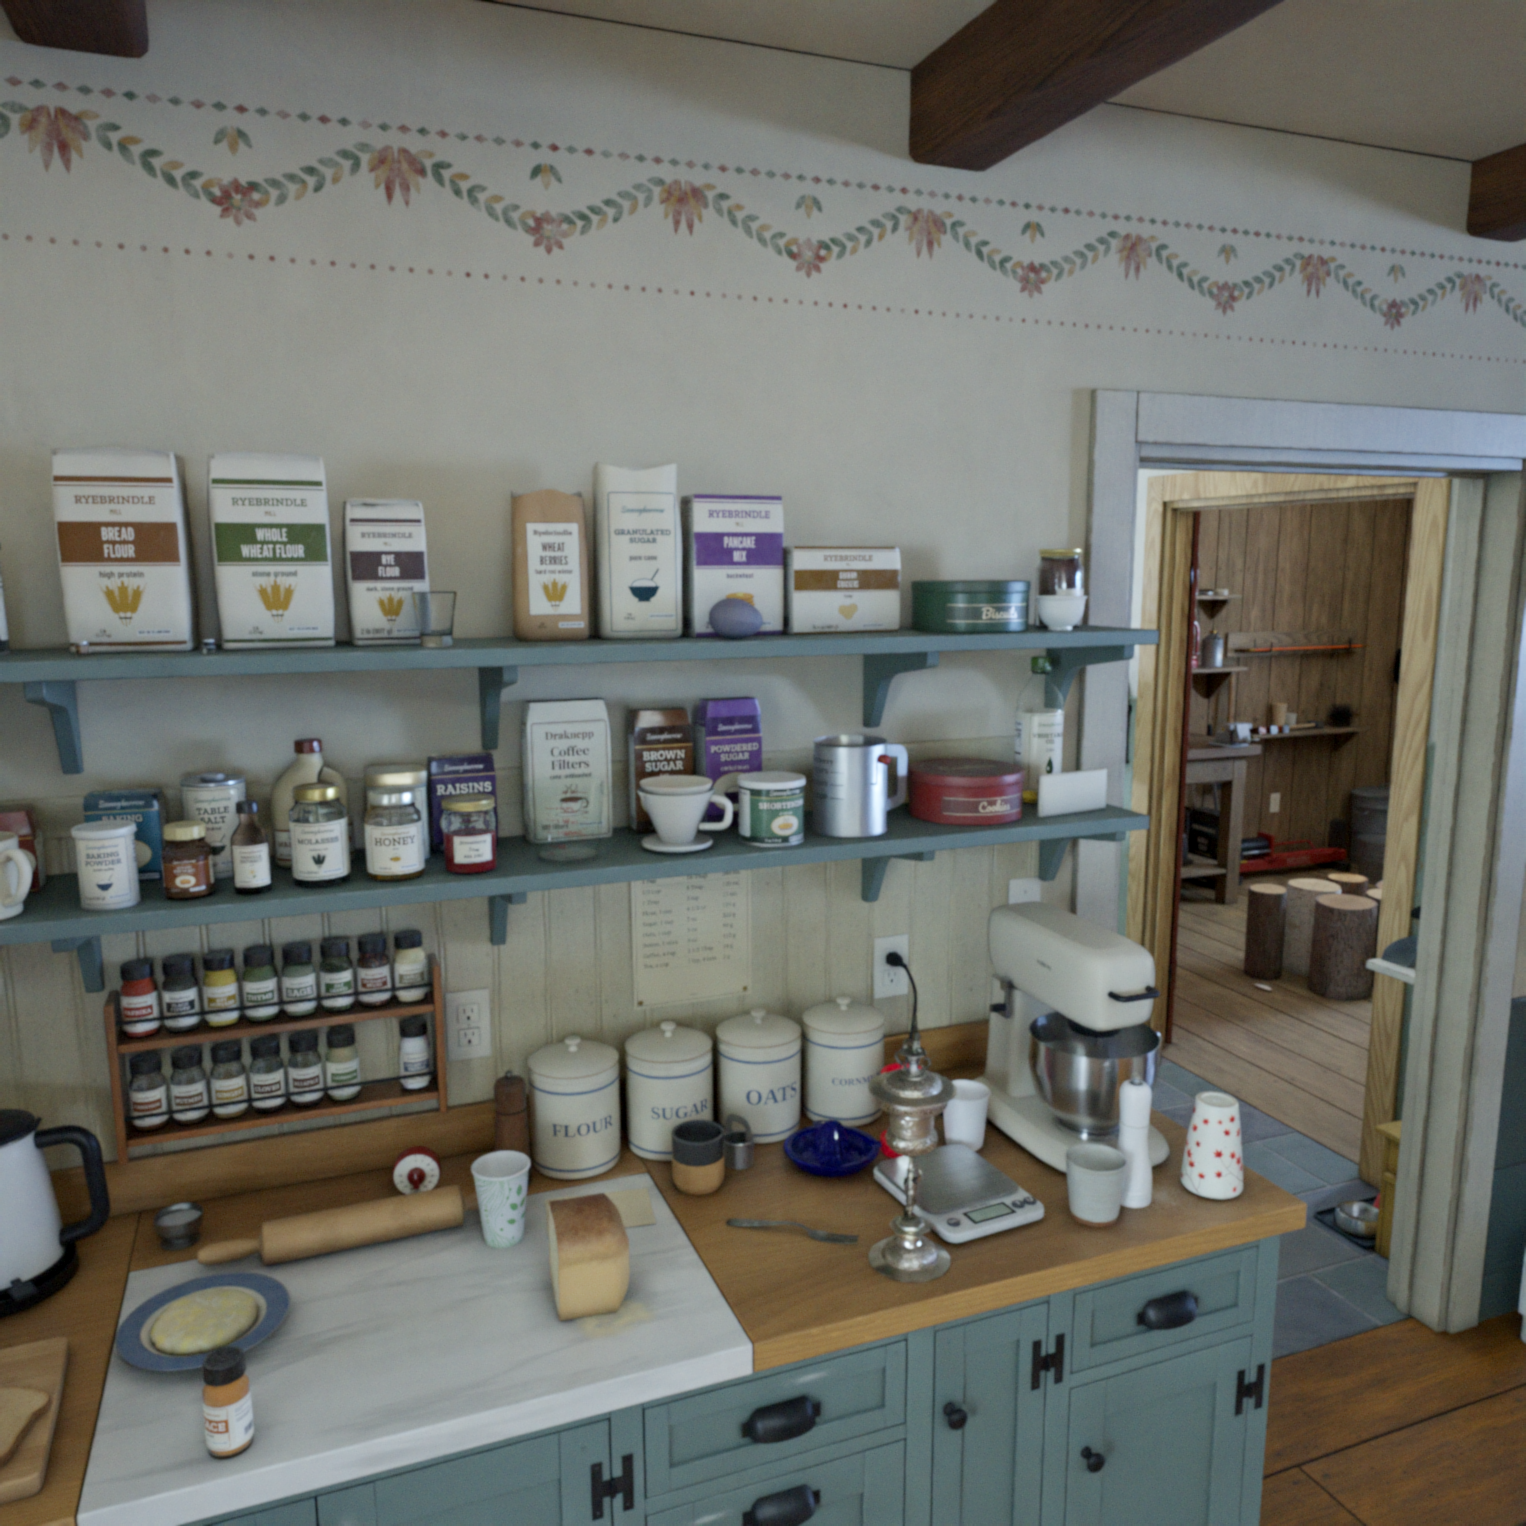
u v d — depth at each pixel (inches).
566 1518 56.64
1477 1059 110.21
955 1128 75.82
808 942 83.46
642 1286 61.99
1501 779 106.22
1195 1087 169.12
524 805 73.18
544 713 71.34
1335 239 90.89
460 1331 58.37
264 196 64.48
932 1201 68.27
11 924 56.34
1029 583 76.54
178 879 59.91
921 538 82.00
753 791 71.01
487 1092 76.61
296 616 62.23
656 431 74.17
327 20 64.30
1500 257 97.23
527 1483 55.63
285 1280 62.63
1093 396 84.73
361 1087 73.30
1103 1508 69.83
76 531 58.12
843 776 72.90
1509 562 103.22
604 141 70.43
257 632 61.66
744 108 73.12
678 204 72.56
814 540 79.13
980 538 83.67
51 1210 62.18
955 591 74.71
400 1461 51.69
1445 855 110.30
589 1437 56.43
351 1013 70.33
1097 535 86.22
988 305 81.18
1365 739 297.27
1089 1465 67.10
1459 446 97.68
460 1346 57.28
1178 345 87.23
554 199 69.90
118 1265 64.03
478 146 67.98
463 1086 75.97
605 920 77.75
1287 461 92.37
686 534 70.90
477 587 71.67
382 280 67.22
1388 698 297.99
